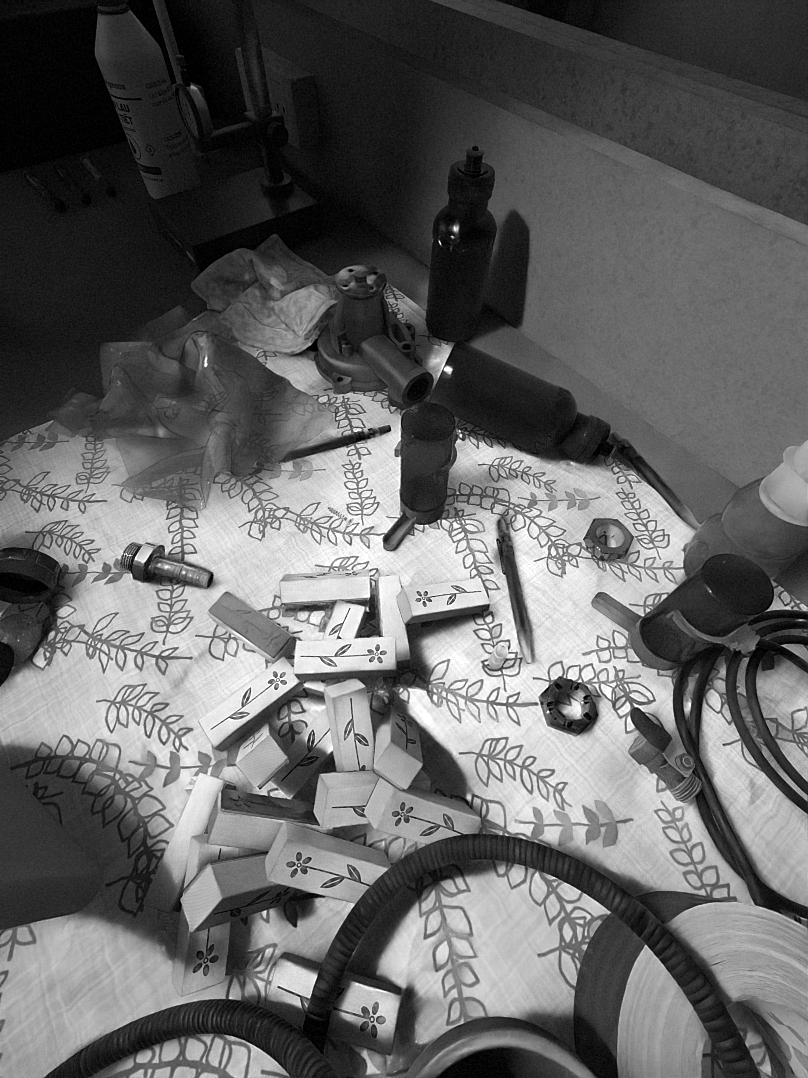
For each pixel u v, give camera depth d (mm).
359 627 406
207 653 412
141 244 749
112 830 345
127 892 327
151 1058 286
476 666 408
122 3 648
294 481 509
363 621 418
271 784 361
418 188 687
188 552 464
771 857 339
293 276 697
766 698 395
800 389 438
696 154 435
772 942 260
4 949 311
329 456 527
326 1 686
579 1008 290
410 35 606
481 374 472
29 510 488
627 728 383
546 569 456
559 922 319
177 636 418
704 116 417
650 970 254
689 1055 238
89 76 877
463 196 500
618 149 474
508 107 528
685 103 423
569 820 350
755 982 252
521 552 465
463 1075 278
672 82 430
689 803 356
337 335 554
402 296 681
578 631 424
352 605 411
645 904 303
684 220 442
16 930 316
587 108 487
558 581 449
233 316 616
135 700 381
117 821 348
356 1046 289
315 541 468
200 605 435
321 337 587
